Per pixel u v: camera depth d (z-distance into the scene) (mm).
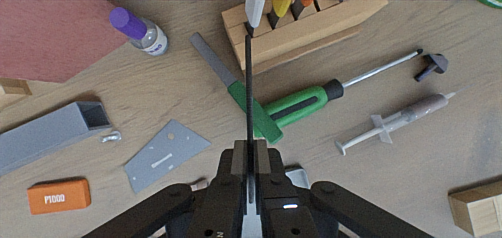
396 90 263
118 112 264
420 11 259
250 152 130
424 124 265
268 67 250
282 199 85
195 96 263
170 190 88
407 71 262
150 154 264
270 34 201
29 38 177
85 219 269
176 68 261
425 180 268
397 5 259
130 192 268
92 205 269
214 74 262
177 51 261
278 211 72
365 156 267
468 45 261
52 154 266
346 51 261
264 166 107
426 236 68
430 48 261
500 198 245
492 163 267
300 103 235
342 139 266
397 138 266
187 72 262
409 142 266
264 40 201
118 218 77
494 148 266
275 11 173
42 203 256
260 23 200
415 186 268
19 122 264
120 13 183
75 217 269
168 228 88
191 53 261
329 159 267
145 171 265
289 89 263
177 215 84
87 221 269
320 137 265
